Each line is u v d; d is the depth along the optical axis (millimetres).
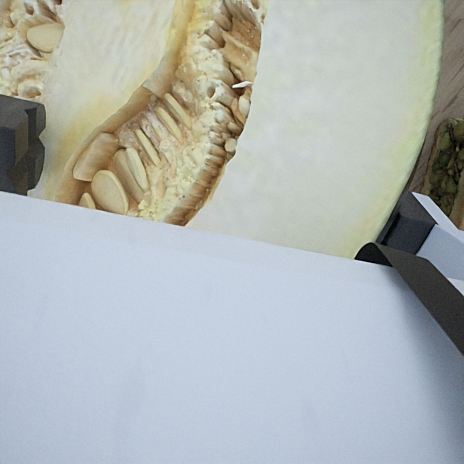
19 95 90
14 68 88
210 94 78
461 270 79
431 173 143
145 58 76
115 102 79
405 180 66
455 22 129
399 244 85
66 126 84
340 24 64
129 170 92
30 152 79
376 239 69
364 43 64
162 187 85
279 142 71
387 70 64
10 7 87
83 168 89
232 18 76
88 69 80
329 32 65
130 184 93
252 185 74
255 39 76
